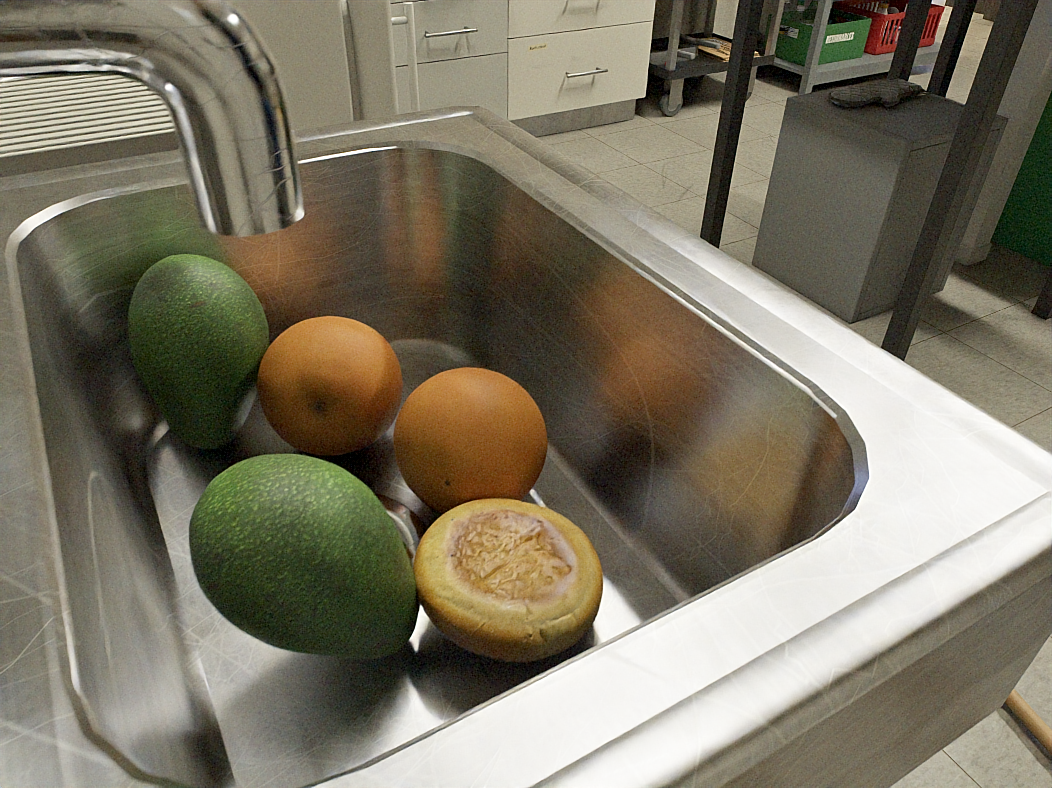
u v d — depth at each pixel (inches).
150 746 8.29
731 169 78.39
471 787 6.08
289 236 16.93
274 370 14.70
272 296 17.34
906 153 66.55
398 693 12.01
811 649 7.06
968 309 79.24
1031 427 64.52
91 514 10.29
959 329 76.23
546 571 12.24
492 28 95.33
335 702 11.88
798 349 10.97
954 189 57.62
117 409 15.77
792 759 6.80
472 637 11.49
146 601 11.55
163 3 4.93
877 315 78.00
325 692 12.01
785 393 10.71
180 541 14.33
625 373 13.81
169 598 13.22
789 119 75.69
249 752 11.24
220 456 16.16
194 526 10.40
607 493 15.16
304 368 14.48
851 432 9.66
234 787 10.83
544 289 15.56
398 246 18.23
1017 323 77.29
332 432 14.83
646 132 118.61
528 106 109.97
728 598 7.55
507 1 94.47
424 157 17.28
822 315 11.57
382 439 16.67
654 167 107.63
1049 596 8.44
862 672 6.90
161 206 15.39
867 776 9.05
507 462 13.40
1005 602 7.66
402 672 12.30
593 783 6.06
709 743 6.33
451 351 19.20
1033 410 66.32
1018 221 87.81
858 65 135.78
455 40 93.82
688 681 6.84
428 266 18.50
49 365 11.82
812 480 10.43
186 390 14.71
